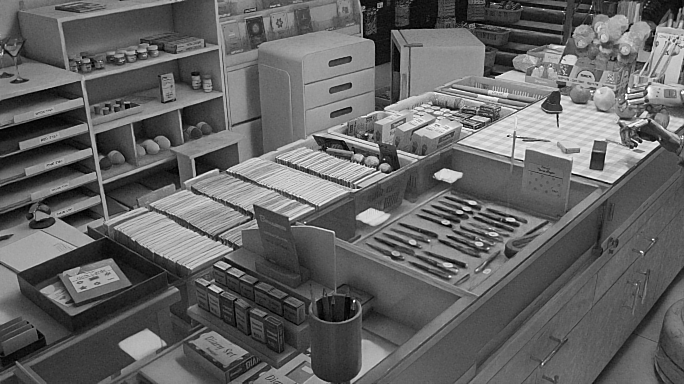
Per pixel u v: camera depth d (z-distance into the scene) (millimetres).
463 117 2528
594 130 2301
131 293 1423
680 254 2879
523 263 1540
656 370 2494
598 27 2775
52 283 1528
